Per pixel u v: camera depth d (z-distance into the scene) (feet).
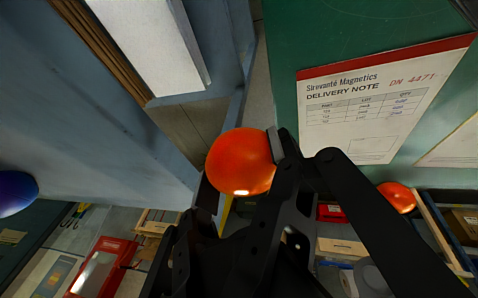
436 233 4.253
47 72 0.280
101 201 1.098
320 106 0.689
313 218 0.248
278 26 0.497
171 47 1.235
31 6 0.253
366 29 0.470
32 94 0.332
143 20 1.119
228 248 0.234
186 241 0.279
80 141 0.461
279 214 0.193
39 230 9.692
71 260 8.839
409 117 0.666
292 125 0.808
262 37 2.664
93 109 0.340
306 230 0.229
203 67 1.449
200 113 4.251
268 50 0.555
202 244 0.301
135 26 1.157
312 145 0.893
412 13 0.430
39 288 8.273
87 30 1.295
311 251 0.230
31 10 0.252
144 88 1.808
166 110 4.357
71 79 0.296
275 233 0.183
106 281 7.007
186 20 1.219
